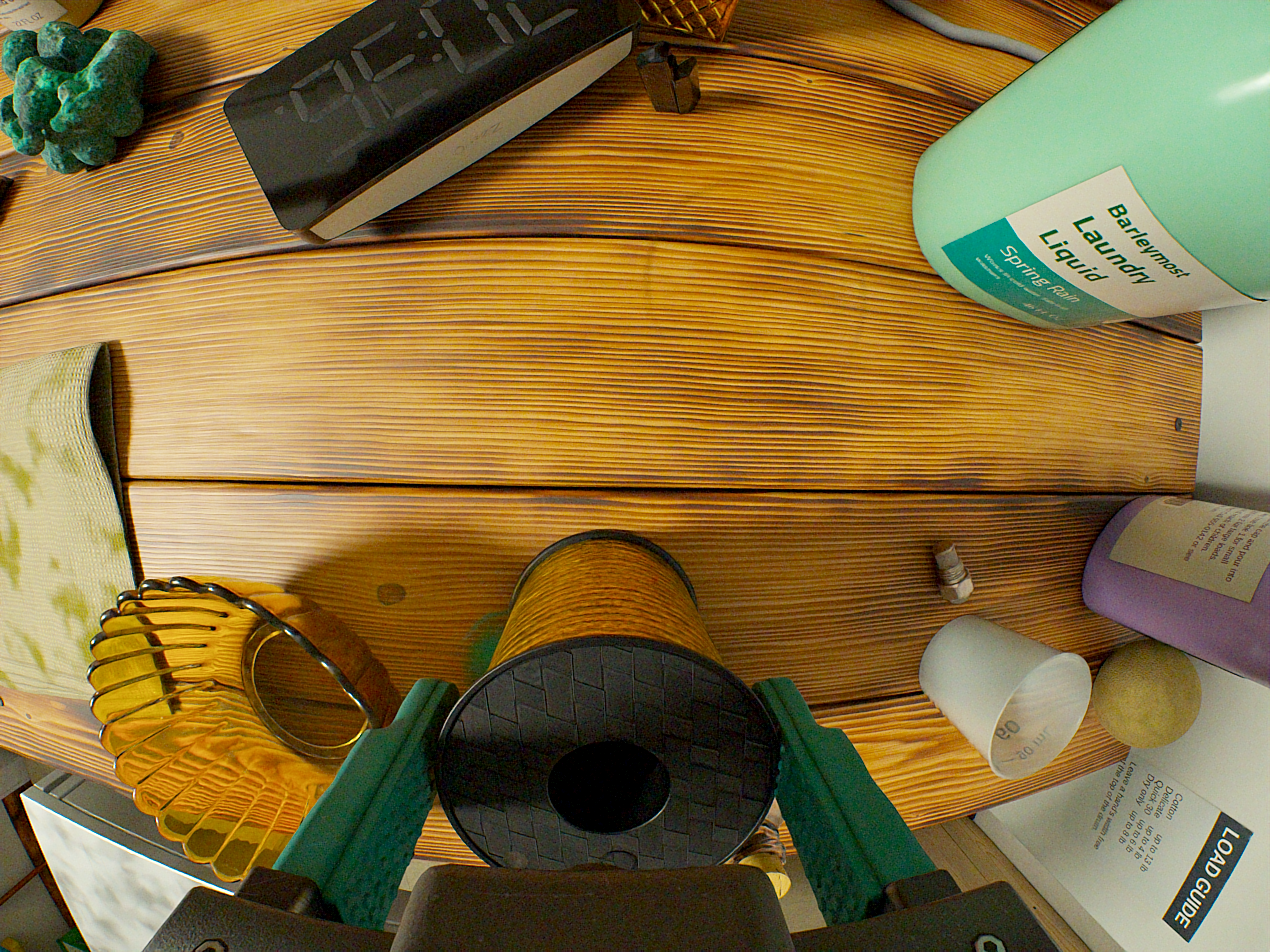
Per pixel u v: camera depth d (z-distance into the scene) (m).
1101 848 0.268
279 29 0.158
